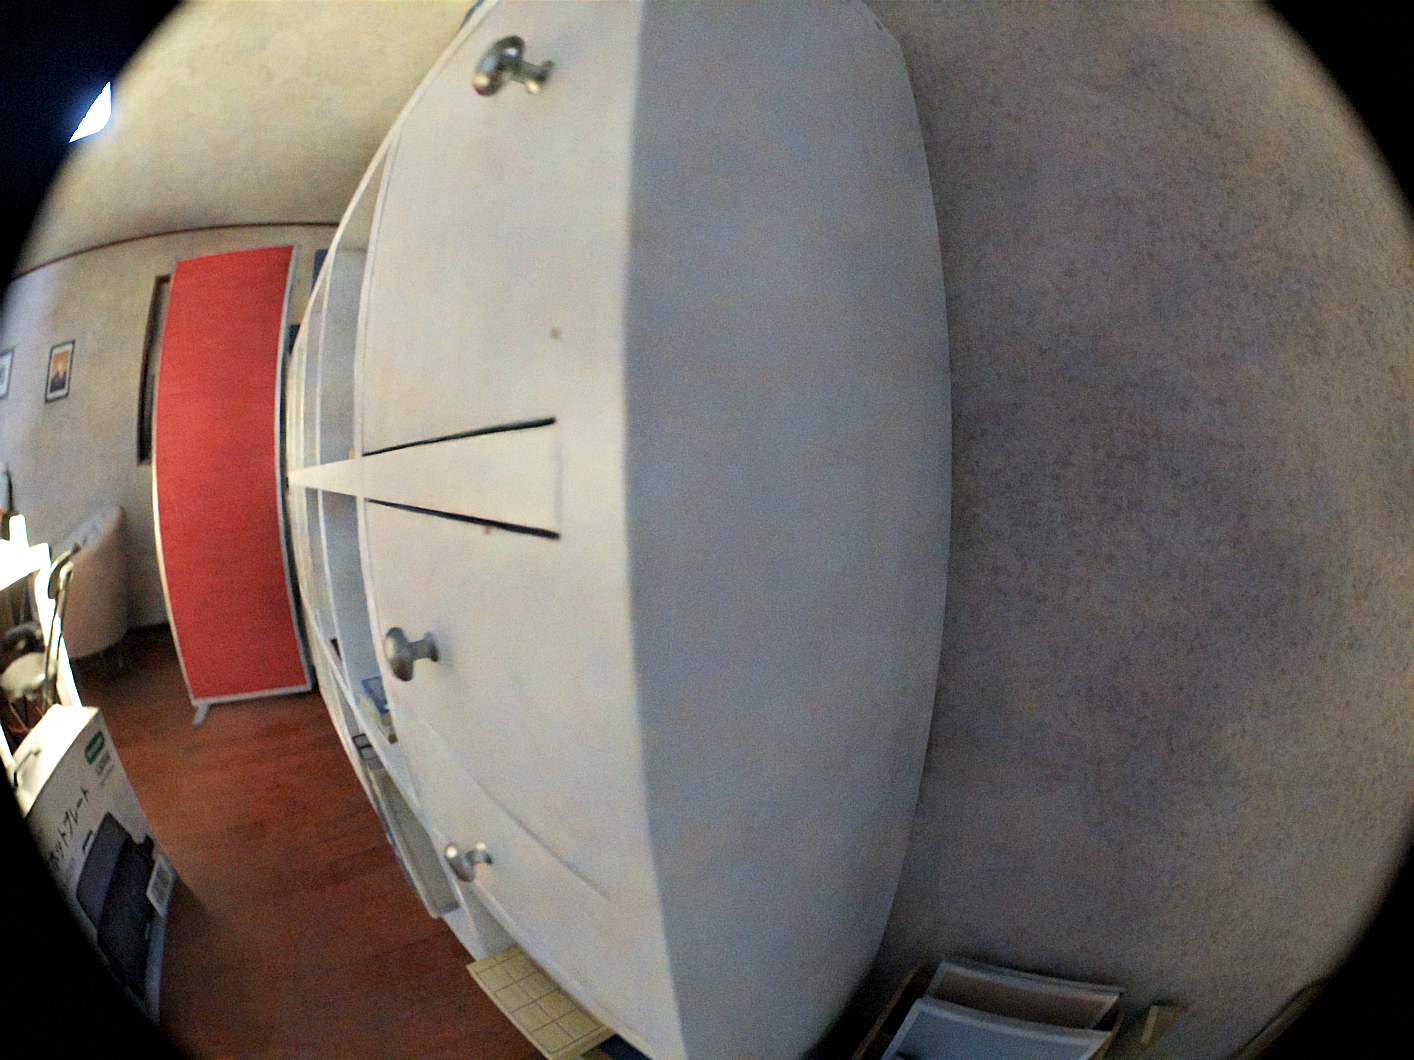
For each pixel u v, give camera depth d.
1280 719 0.203
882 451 0.272
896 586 0.302
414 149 0.299
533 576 0.193
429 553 0.275
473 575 0.233
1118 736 0.305
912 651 0.337
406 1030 0.389
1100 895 0.301
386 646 0.271
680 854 0.178
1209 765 0.247
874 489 0.267
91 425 1.142
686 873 0.181
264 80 0.770
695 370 0.164
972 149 0.318
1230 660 0.242
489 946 0.478
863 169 0.247
